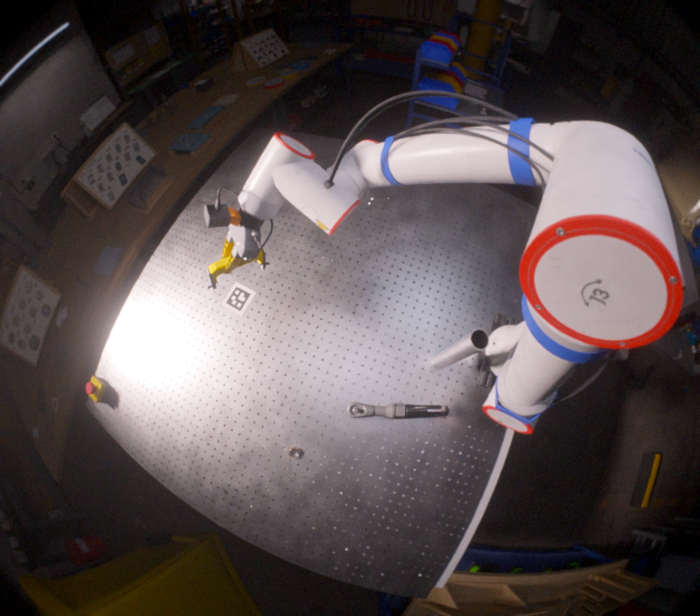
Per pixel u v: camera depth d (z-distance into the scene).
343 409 0.641
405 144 0.330
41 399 0.668
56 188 1.277
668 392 1.360
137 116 1.800
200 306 0.733
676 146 0.836
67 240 0.984
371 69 2.602
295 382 0.663
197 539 1.050
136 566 0.628
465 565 0.990
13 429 1.004
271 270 0.769
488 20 1.249
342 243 0.797
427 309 0.726
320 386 0.660
